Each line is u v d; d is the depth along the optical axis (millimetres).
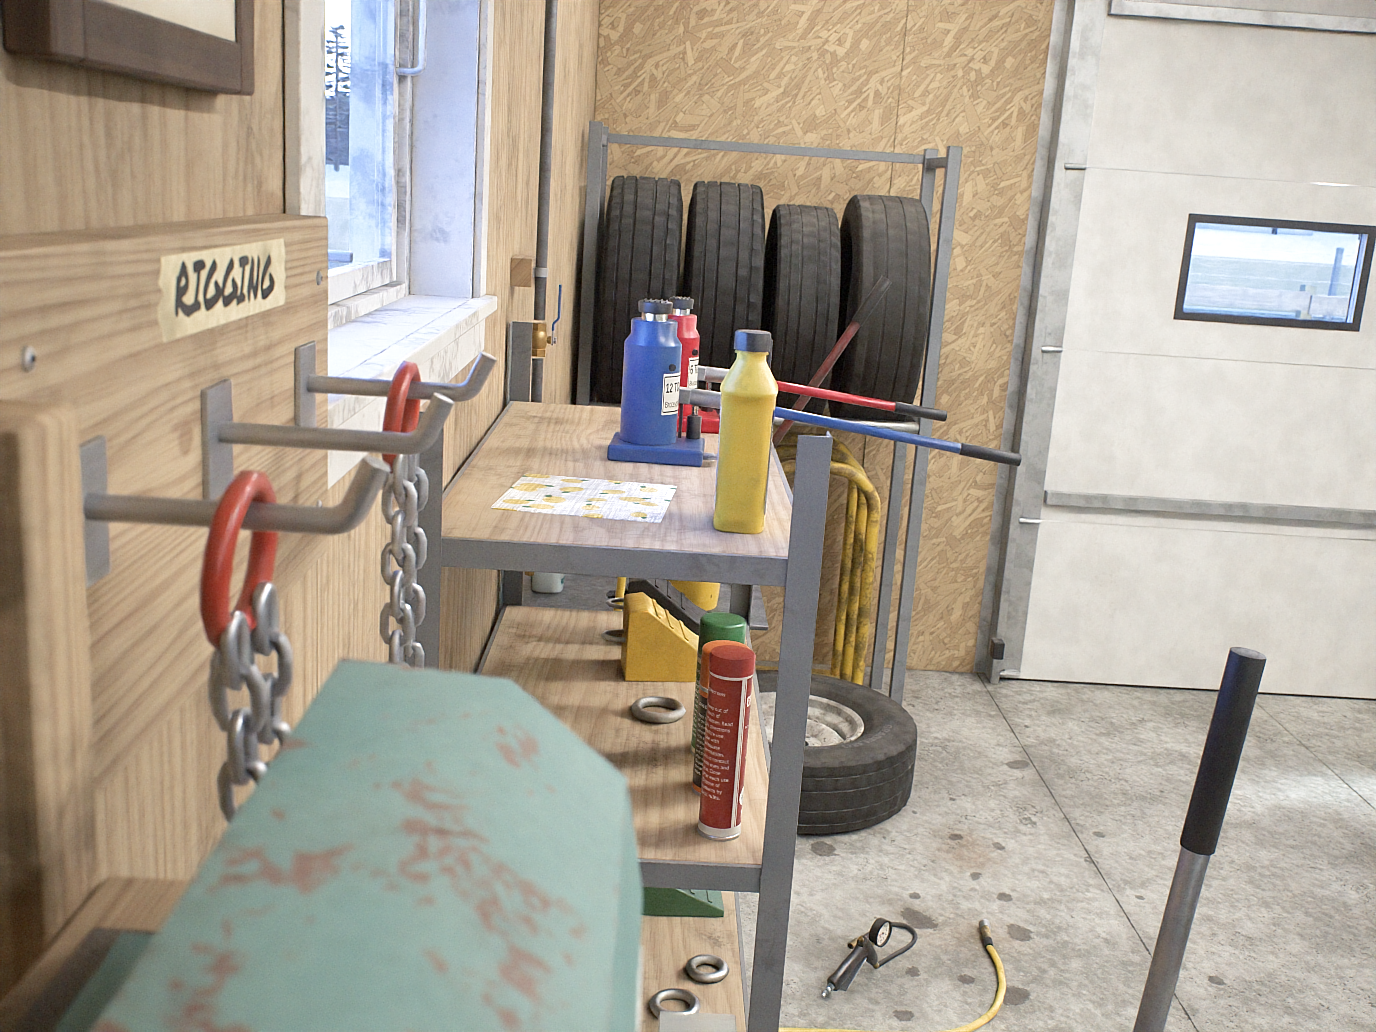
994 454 2042
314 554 963
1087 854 3706
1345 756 4511
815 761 3637
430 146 1867
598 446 2075
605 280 3955
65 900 442
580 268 4314
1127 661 4999
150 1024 244
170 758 803
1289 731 4698
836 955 3134
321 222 927
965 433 4837
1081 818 3921
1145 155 4567
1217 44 4485
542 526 1587
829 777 3639
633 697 2113
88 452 560
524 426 2195
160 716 673
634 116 4561
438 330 1524
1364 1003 3085
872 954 3040
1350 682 5032
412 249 1900
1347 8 4464
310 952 272
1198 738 4580
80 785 449
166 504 560
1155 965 1406
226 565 535
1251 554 4908
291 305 865
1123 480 4835
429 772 354
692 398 2036
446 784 349
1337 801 4155
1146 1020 1416
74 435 428
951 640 5023
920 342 4013
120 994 251
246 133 874
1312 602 4955
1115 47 4483
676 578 1527
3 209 562
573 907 339
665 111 4559
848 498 4774
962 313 4735
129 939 419
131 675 632
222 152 830
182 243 664
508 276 2367
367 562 1329
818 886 3439
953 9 4495
